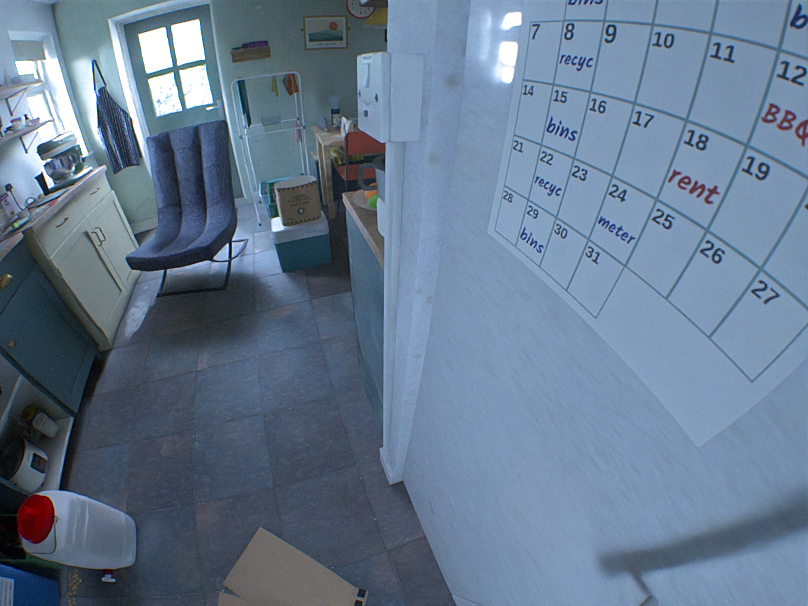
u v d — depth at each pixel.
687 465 0.107
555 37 0.118
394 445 0.836
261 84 2.141
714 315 0.090
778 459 0.062
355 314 1.102
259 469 1.092
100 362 1.396
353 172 2.235
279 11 1.744
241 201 2.926
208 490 1.002
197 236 1.836
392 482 1.063
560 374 0.197
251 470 1.085
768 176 0.056
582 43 0.106
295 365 1.475
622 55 0.091
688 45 0.062
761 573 0.056
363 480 1.090
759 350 0.072
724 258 0.081
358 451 1.176
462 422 0.384
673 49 0.069
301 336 1.614
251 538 0.895
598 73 0.106
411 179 0.319
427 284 0.396
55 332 1.025
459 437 0.404
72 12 0.993
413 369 0.531
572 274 0.168
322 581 0.809
